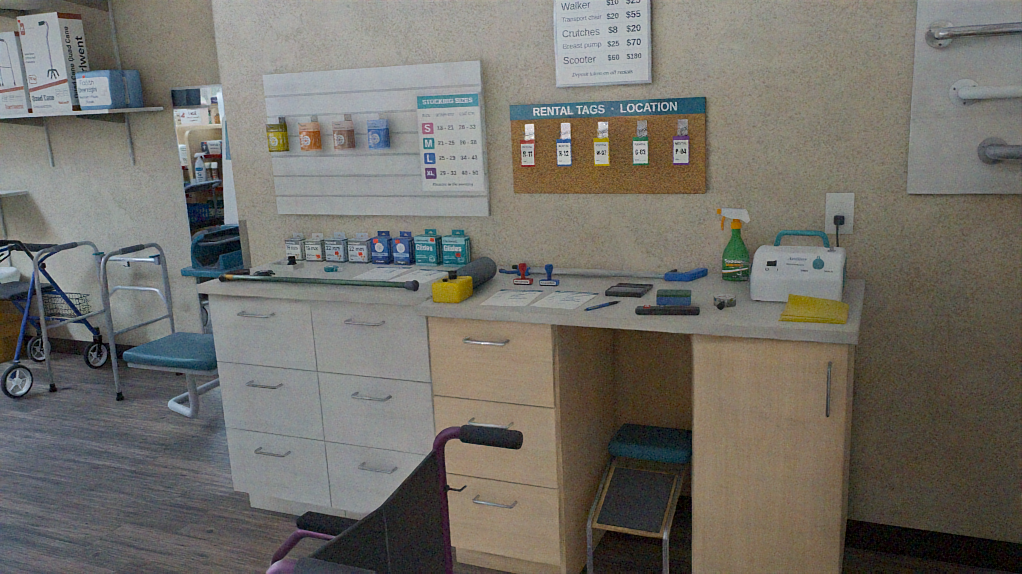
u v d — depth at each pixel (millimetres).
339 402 2909
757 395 2222
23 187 5345
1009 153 2290
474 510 2665
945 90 2380
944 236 2481
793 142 2586
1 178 5406
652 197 2798
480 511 2657
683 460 2624
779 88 2567
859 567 2686
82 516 3288
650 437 2733
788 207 2636
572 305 2448
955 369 2552
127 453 3873
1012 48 2295
